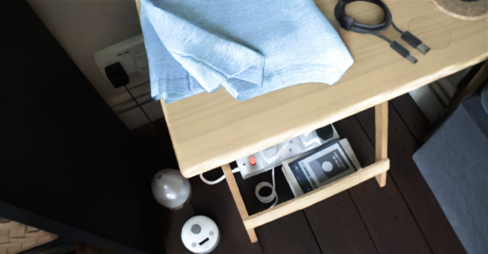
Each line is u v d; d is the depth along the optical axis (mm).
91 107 656
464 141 543
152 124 1002
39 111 423
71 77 592
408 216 763
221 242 801
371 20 341
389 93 294
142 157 950
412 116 899
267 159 848
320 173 802
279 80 312
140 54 724
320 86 305
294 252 765
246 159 870
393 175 823
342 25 333
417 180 805
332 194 752
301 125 288
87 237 458
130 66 755
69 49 677
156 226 813
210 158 283
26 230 380
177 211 856
